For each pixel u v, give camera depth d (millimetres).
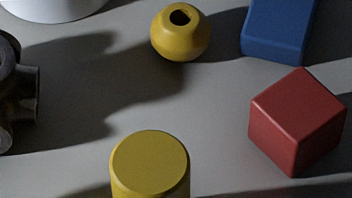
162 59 693
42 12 699
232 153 649
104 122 663
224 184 636
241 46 685
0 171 642
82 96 675
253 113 625
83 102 673
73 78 684
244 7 719
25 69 643
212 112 667
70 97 675
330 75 684
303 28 679
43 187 635
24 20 714
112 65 690
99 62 692
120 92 677
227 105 670
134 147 547
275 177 638
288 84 625
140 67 689
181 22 686
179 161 542
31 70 643
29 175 640
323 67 688
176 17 681
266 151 641
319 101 617
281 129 607
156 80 682
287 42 672
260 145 644
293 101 617
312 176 638
